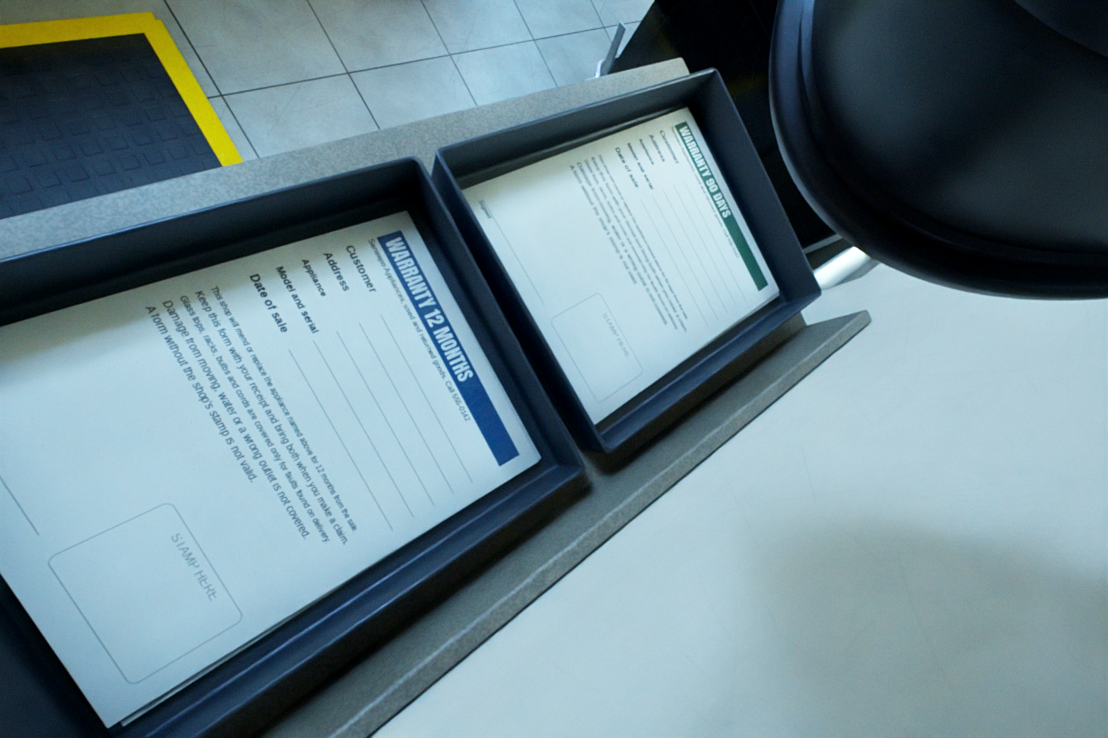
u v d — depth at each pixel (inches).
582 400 13.55
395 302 11.69
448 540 11.70
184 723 8.81
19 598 8.31
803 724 4.86
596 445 12.54
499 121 13.99
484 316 12.40
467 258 11.32
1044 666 4.26
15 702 7.64
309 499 10.41
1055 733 3.79
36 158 35.65
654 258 15.31
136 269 9.64
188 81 40.56
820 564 6.87
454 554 10.41
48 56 36.66
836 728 4.66
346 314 11.17
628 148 15.35
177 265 10.05
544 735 6.48
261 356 10.32
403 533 11.17
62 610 8.53
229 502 9.78
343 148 11.96
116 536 8.96
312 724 8.84
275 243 10.91
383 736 8.34
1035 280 2.07
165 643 9.09
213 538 9.59
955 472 7.24
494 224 12.97
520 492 12.66
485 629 9.48
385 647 10.40
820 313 21.94
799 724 4.88
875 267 28.70
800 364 14.54
